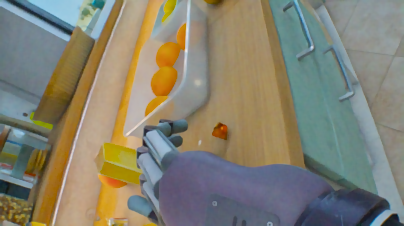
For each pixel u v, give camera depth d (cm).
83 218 61.8
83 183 65.7
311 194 11.6
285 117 30.2
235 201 12.9
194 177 14.5
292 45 49.0
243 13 46.0
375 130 92.1
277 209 11.8
